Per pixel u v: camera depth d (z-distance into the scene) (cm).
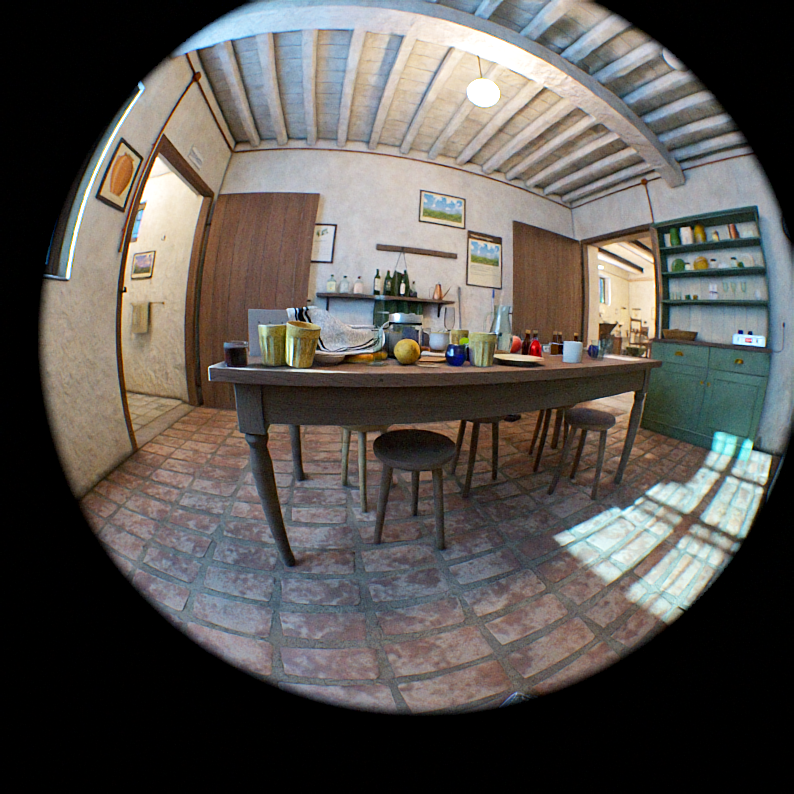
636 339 895.2
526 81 128.5
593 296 330.7
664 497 85.3
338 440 181.7
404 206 256.0
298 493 110.6
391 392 68.7
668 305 192.7
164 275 183.8
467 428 221.0
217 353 199.2
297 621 38.9
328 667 24.0
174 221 180.7
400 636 40.4
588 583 51.6
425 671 26.7
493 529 94.0
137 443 97.9
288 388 60.9
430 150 251.8
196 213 182.8
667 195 172.8
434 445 88.2
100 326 67.9
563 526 88.8
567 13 45.9
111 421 71.4
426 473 145.4
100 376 66.8
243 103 128.9
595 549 68.6
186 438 131.7
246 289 205.5
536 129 180.0
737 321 114.0
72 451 31.5
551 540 81.0
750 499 38.3
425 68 129.4
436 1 56.9
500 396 78.7
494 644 35.4
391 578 65.8
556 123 172.7
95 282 59.9
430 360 84.6
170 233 180.8
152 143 70.2
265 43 70.8
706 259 141.8
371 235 248.8
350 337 81.1
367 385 61.0
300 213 215.8
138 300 173.0
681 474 99.1
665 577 36.2
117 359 84.1
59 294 31.7
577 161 225.8
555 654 25.5
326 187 230.9
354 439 186.6
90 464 42.9
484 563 73.4
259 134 190.5
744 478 57.3
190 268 183.1
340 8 50.2
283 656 23.2
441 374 66.2
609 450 158.0
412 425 225.0
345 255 243.1
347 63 112.7
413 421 71.0
